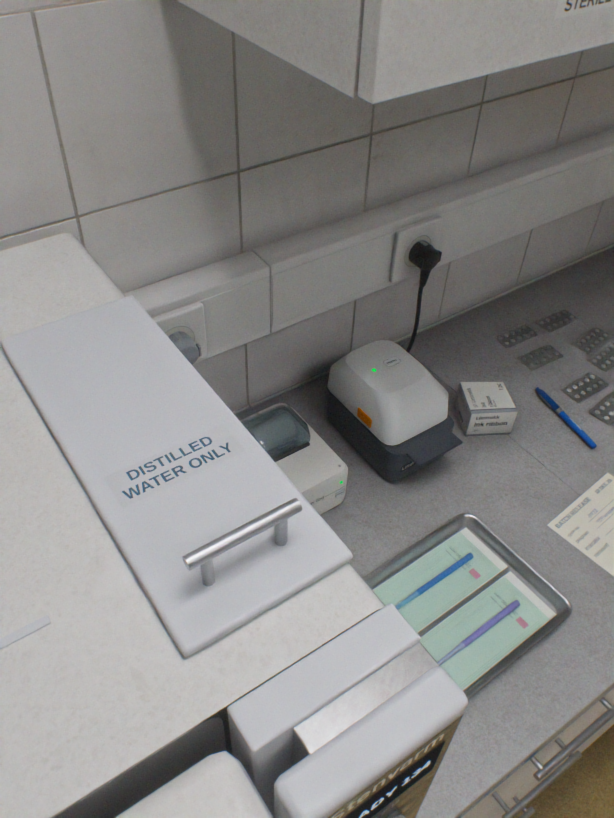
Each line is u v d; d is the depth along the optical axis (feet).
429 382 3.206
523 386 3.798
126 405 1.674
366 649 1.286
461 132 3.319
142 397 1.694
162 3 2.199
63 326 1.880
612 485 3.317
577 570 2.985
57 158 2.304
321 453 3.096
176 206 2.673
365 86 1.551
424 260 3.274
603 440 3.527
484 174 3.552
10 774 1.121
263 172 2.808
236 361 3.384
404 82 1.568
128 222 2.597
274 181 2.866
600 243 4.738
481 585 2.910
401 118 3.053
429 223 3.290
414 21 1.484
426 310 4.039
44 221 2.409
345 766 1.142
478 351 3.997
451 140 3.313
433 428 3.257
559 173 3.698
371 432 3.230
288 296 3.086
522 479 3.334
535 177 3.604
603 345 4.063
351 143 2.976
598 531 3.127
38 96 2.156
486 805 3.348
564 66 3.455
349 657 1.274
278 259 2.958
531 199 3.694
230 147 2.652
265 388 3.632
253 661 1.264
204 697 1.216
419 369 3.239
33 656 1.261
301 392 3.723
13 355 1.792
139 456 1.561
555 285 4.481
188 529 1.426
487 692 2.603
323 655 1.275
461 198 3.374
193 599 1.315
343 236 3.100
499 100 3.336
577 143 3.840
